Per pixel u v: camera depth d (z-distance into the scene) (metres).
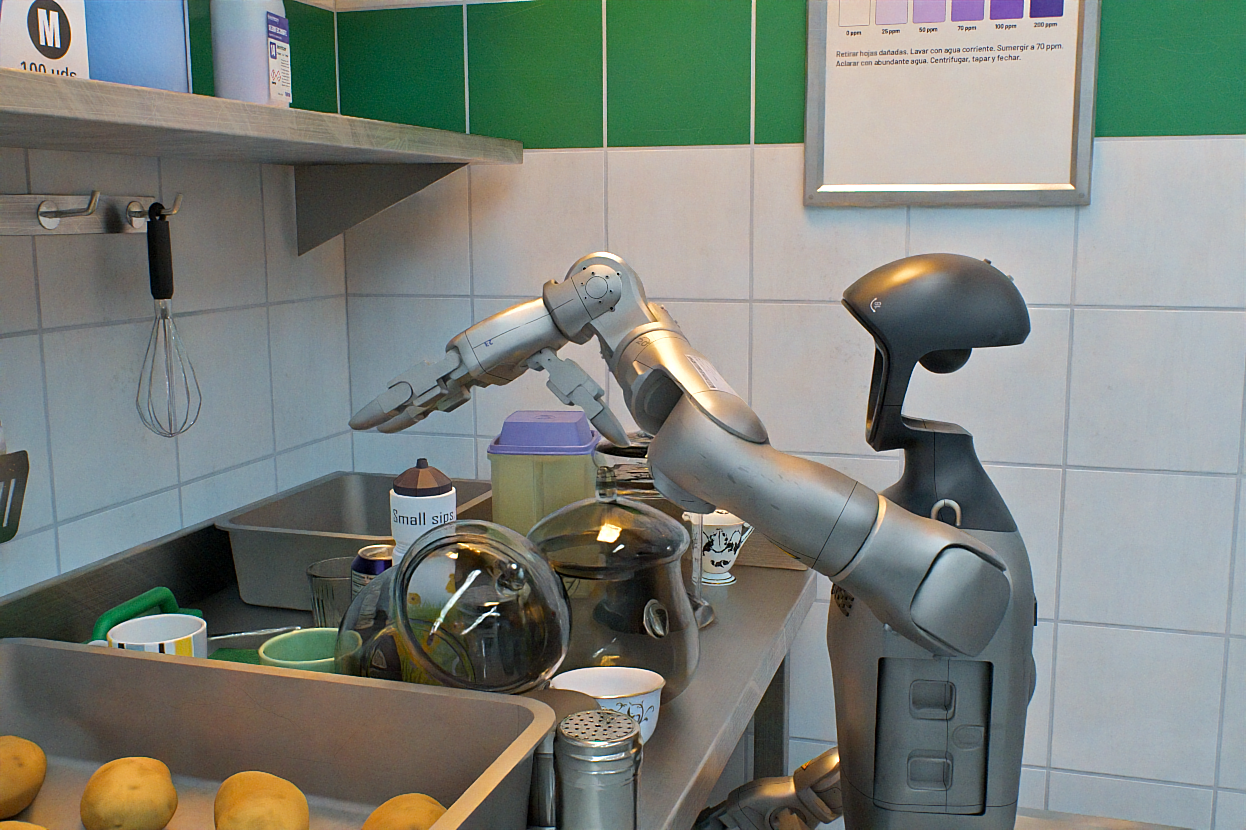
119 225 1.343
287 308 1.671
